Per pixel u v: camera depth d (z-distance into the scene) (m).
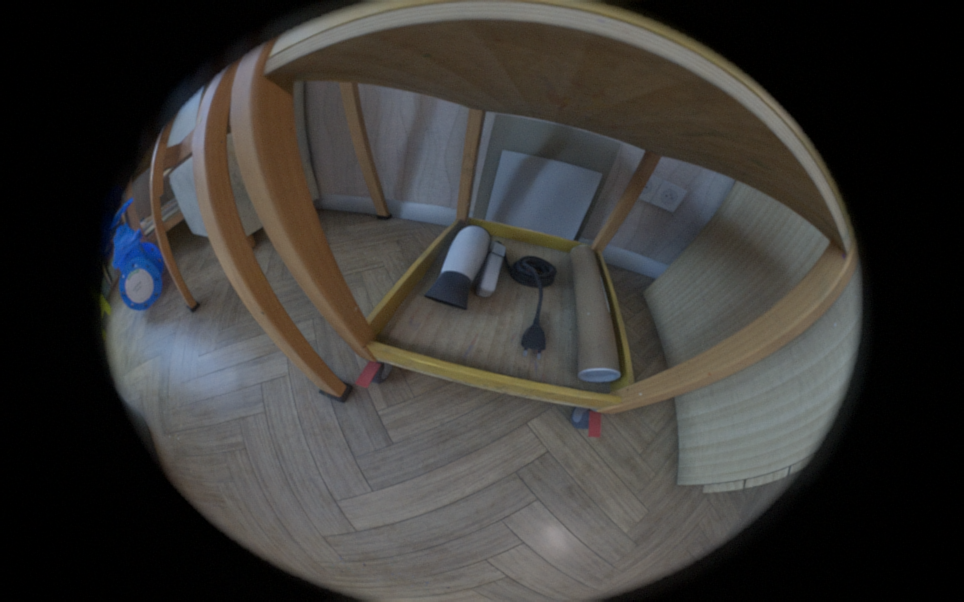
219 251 0.107
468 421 0.280
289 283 0.414
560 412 0.303
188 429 0.129
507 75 0.071
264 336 0.312
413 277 0.329
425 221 0.685
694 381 0.130
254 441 0.182
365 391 0.288
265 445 0.185
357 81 0.076
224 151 0.065
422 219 0.680
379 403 0.279
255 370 0.263
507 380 0.216
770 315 0.077
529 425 0.285
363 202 0.661
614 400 0.209
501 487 0.214
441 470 0.224
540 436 0.273
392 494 0.188
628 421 0.296
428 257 0.362
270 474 0.155
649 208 0.483
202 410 0.172
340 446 0.221
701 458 0.191
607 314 0.291
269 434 0.200
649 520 0.151
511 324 0.317
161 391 0.135
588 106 0.107
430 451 0.241
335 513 0.145
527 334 0.290
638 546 0.108
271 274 0.425
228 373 0.241
